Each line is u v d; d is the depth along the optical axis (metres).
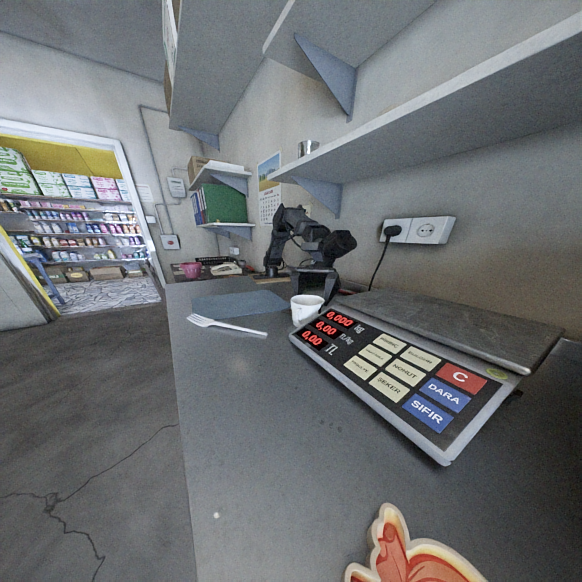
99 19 1.215
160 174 1.982
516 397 0.226
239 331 0.470
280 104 0.883
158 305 2.487
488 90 0.245
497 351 0.243
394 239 0.561
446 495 0.178
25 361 1.401
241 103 1.165
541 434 0.232
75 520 0.632
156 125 1.824
